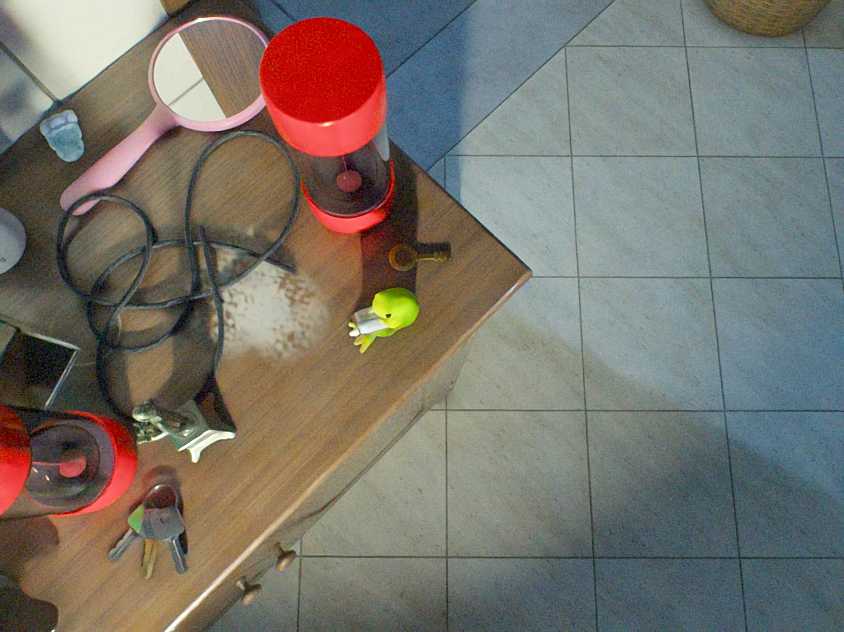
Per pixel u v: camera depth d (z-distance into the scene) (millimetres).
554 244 1373
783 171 1410
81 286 500
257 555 728
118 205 516
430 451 1273
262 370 484
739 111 1444
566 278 1355
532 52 1483
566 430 1282
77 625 443
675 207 1391
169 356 487
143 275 502
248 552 455
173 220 512
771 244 1370
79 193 506
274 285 498
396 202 515
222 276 500
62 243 508
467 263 503
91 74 542
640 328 1330
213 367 479
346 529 1240
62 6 476
